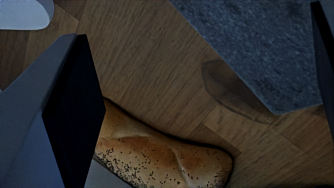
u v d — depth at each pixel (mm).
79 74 125
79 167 117
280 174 502
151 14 440
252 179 532
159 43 461
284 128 453
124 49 492
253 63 395
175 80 485
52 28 530
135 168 540
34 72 120
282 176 503
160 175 526
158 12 434
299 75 379
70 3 486
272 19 356
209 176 505
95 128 131
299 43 358
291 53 368
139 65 498
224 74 445
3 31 584
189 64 460
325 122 422
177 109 515
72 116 117
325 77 115
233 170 539
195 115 507
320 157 454
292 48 365
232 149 514
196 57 449
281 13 349
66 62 123
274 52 376
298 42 358
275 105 414
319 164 462
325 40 111
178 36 442
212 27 391
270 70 391
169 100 512
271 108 419
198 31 402
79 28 506
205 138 525
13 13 490
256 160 506
